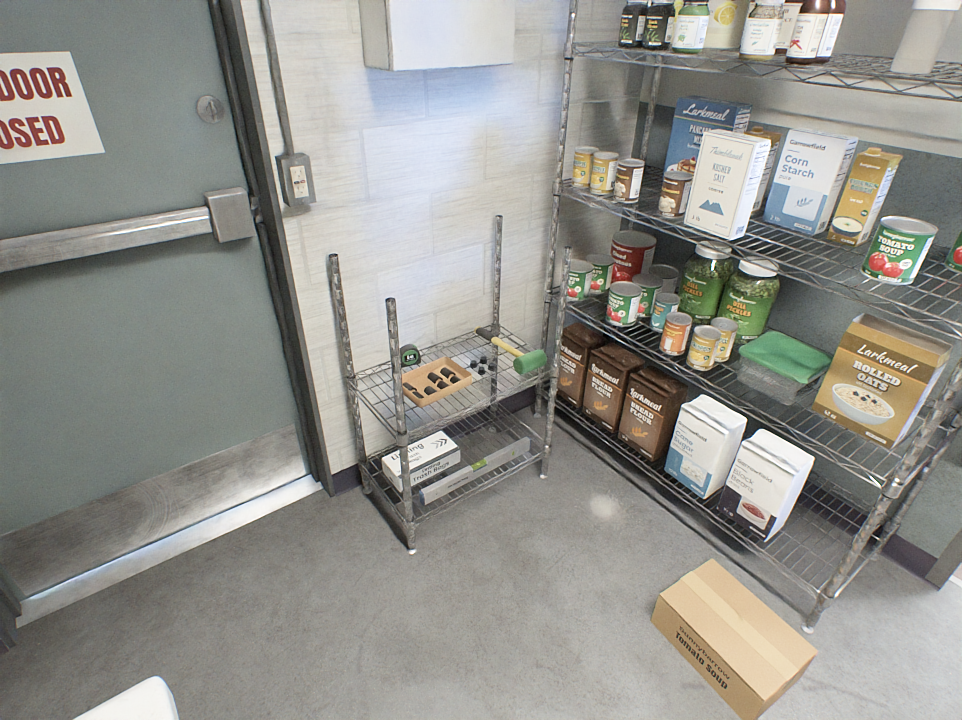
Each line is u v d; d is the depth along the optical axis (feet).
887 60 4.308
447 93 5.047
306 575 5.611
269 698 4.628
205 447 5.707
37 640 5.007
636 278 6.165
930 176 4.585
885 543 5.736
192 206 4.615
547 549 5.922
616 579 5.630
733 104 5.021
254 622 5.184
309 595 5.425
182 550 5.829
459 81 5.063
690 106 5.265
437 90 4.975
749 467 5.203
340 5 4.193
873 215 4.434
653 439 6.108
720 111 5.047
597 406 6.699
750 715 4.447
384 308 5.715
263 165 4.396
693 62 5.894
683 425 5.701
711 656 4.645
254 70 4.048
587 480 6.779
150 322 4.832
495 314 6.486
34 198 3.977
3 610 4.958
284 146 4.411
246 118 4.361
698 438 5.580
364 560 5.770
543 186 6.268
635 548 5.952
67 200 4.096
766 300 5.418
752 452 5.151
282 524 6.143
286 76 4.192
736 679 4.464
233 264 5.033
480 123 5.399
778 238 5.763
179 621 5.180
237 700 4.611
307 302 5.157
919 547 5.612
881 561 5.864
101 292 4.501
